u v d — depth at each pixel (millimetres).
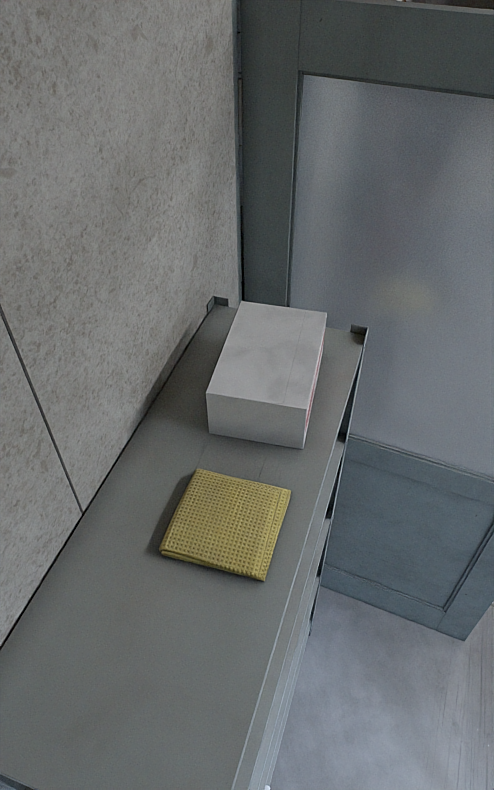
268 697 953
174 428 964
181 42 813
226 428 936
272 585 769
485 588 1863
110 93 674
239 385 895
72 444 777
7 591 706
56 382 704
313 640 2168
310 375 911
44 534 760
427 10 877
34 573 758
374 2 904
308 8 938
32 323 631
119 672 693
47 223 616
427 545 1847
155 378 1003
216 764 626
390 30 914
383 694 2035
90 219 694
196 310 1124
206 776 618
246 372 915
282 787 1844
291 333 983
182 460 917
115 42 660
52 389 699
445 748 1918
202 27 866
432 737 1941
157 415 985
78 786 612
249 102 1082
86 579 776
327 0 920
